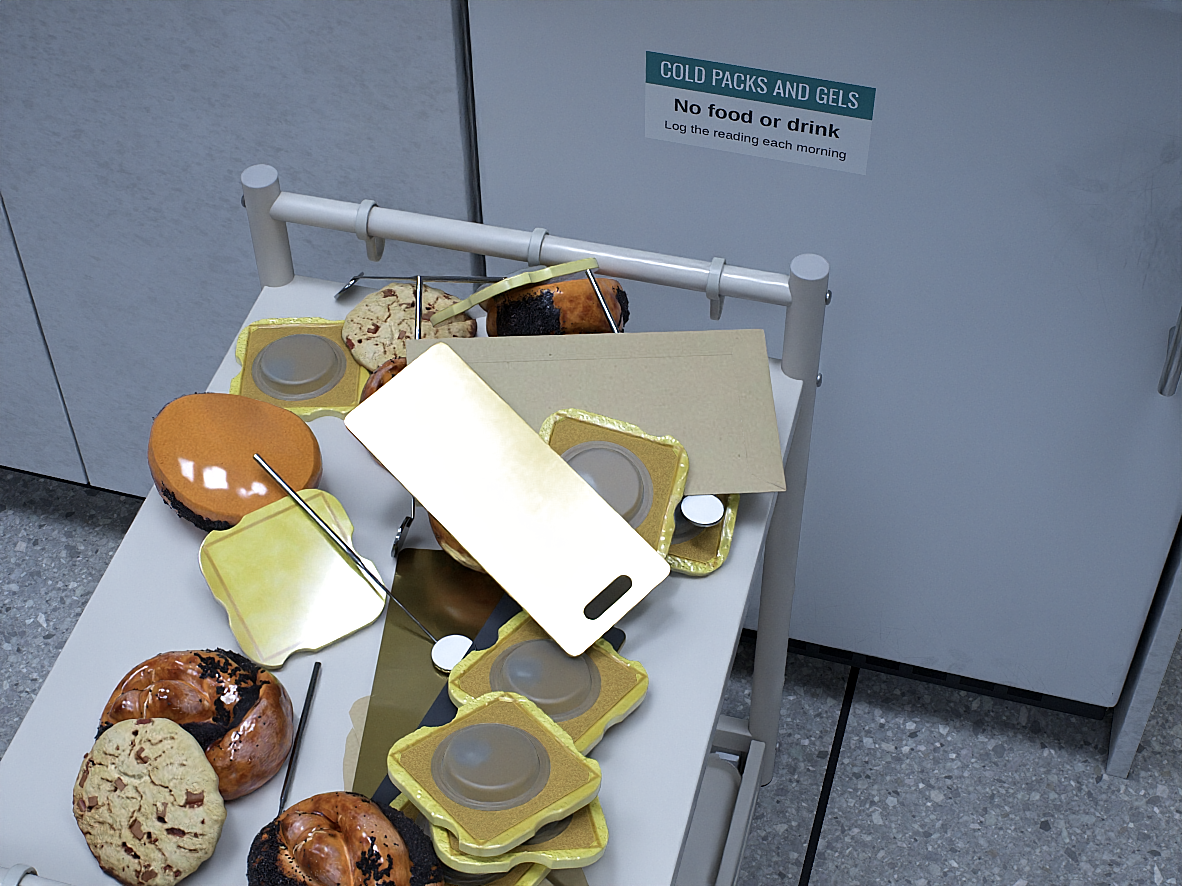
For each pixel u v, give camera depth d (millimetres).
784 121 1219
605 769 1048
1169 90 1122
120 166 1424
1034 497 1405
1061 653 1526
